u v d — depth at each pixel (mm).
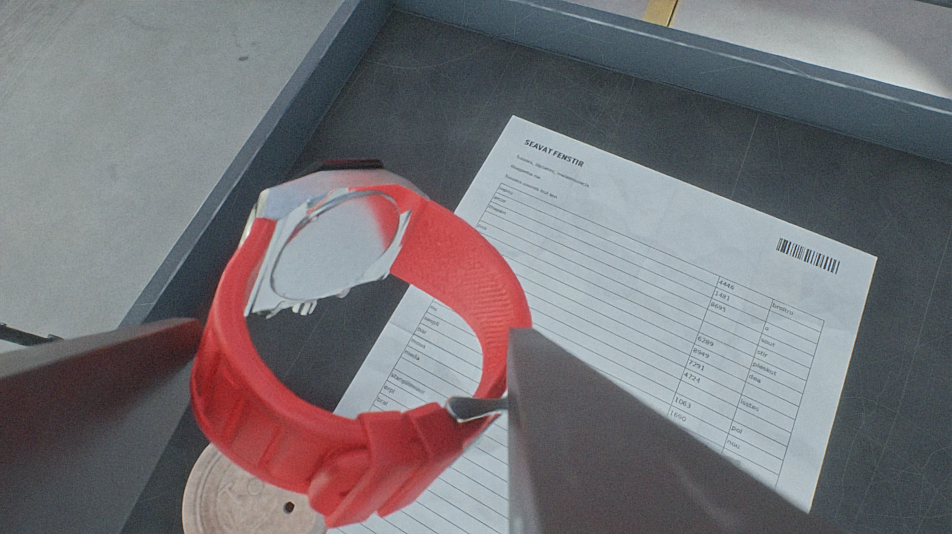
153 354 90
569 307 295
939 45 1407
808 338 280
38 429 68
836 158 322
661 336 285
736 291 292
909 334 278
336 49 347
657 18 1507
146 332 89
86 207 1373
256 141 312
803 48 1432
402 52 378
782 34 1455
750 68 316
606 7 1536
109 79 1547
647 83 353
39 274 1303
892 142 321
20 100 1536
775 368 275
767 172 321
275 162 329
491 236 315
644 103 347
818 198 312
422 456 85
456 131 347
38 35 1639
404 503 95
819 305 286
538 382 63
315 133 354
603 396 58
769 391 270
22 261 1321
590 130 341
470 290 148
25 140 1475
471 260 144
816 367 274
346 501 84
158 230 1331
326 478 80
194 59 1557
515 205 322
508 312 137
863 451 257
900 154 320
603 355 283
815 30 1454
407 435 84
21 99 1537
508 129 345
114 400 81
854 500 249
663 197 318
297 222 109
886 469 253
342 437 80
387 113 357
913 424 260
